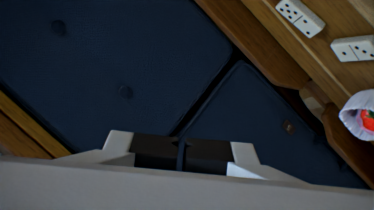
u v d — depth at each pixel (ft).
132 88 3.642
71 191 0.235
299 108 4.436
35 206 0.220
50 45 3.436
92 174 0.254
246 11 2.379
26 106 3.327
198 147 0.408
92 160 0.353
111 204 0.227
